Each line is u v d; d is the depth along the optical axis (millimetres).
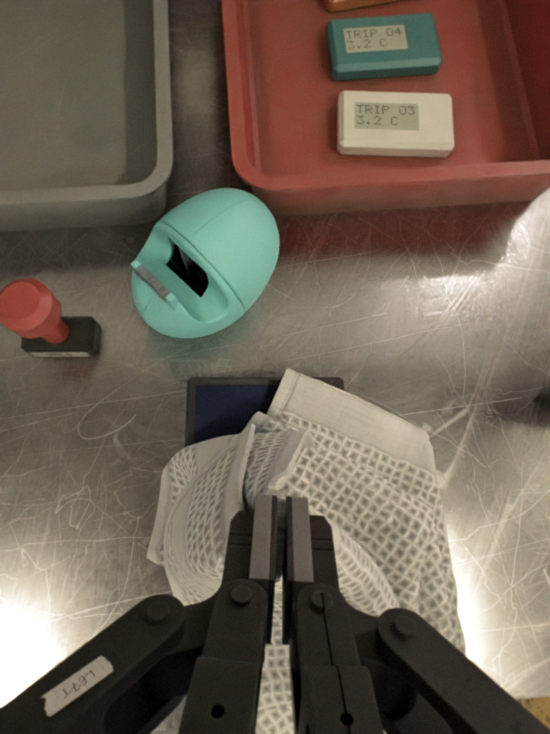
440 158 422
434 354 384
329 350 384
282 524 157
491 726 99
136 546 348
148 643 111
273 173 417
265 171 417
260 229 325
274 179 351
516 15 445
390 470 351
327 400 351
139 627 114
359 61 426
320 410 351
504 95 438
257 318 390
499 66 446
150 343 384
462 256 405
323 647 112
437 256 405
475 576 346
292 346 385
